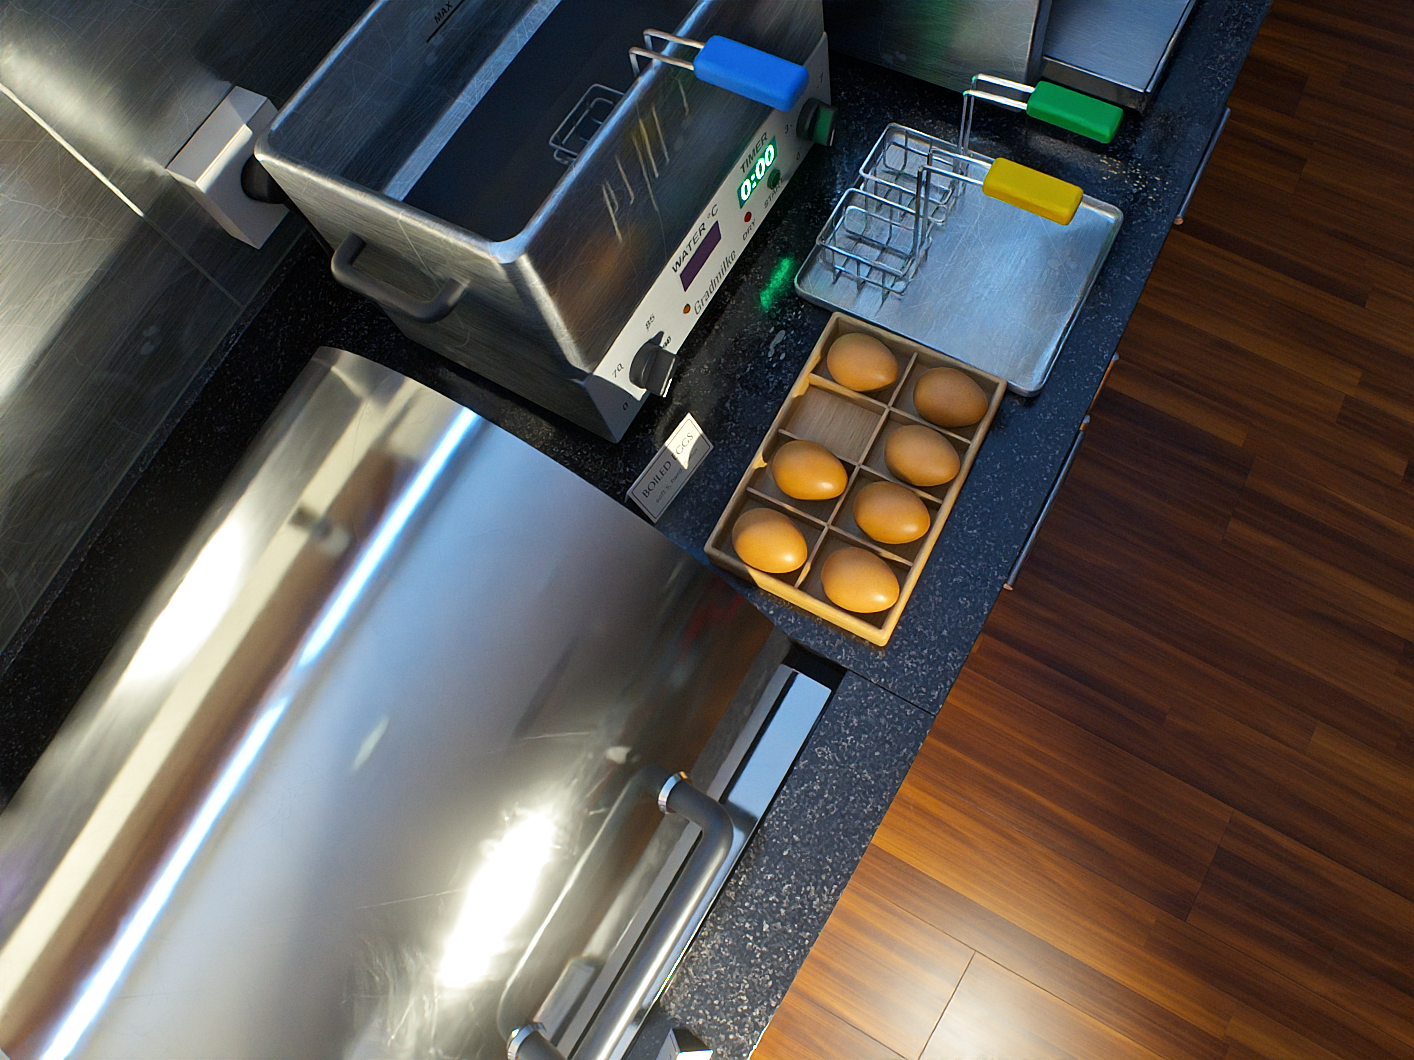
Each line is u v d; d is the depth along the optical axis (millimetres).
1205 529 1523
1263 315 1636
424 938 463
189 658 486
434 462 498
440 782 468
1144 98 718
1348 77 1783
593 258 559
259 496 523
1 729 696
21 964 438
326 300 819
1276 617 1455
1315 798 1353
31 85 531
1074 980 1325
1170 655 1464
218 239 706
